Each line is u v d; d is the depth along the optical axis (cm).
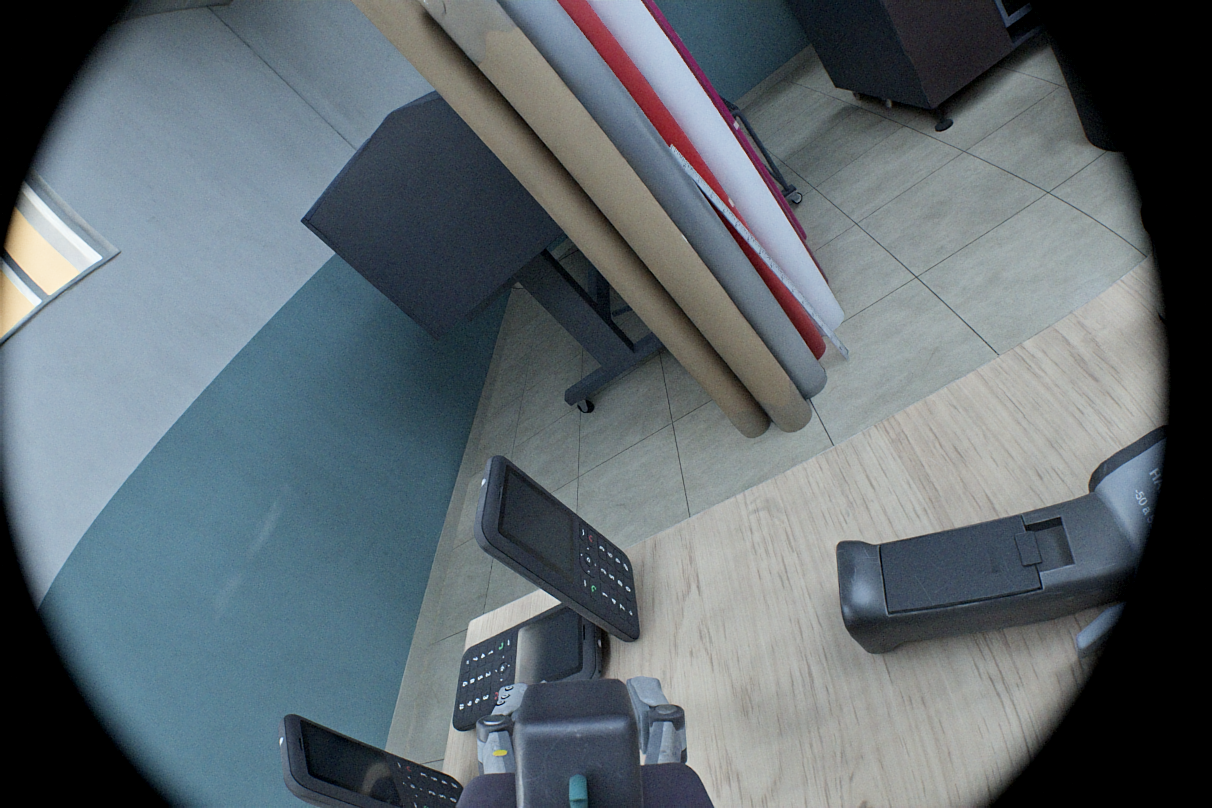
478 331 353.1
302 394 212.3
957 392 24.4
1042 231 123.2
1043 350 22.3
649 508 163.0
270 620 154.9
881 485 24.3
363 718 160.5
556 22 94.9
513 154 105.8
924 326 133.9
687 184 114.3
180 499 151.7
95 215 170.3
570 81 100.4
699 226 117.8
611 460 193.2
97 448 137.8
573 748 8.6
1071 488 18.0
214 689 130.9
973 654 17.1
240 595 151.6
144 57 225.2
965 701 16.3
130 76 212.3
